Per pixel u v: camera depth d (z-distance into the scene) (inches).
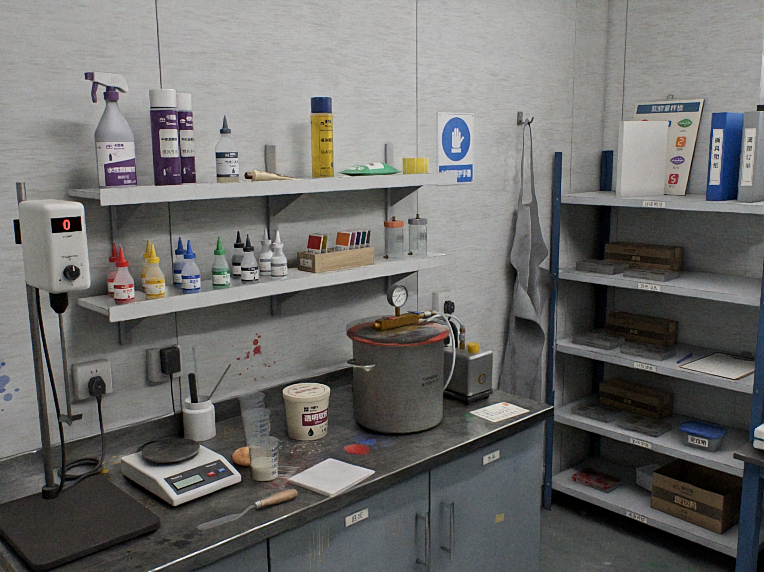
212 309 85.63
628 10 129.02
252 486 70.62
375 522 74.31
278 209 88.12
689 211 125.95
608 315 133.33
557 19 122.17
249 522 63.88
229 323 87.40
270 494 68.96
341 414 89.20
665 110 125.56
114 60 74.52
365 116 97.33
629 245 128.85
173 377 81.88
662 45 125.53
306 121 91.14
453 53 106.85
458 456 79.95
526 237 119.01
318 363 97.26
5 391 71.53
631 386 134.21
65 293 58.97
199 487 67.99
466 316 116.17
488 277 118.60
